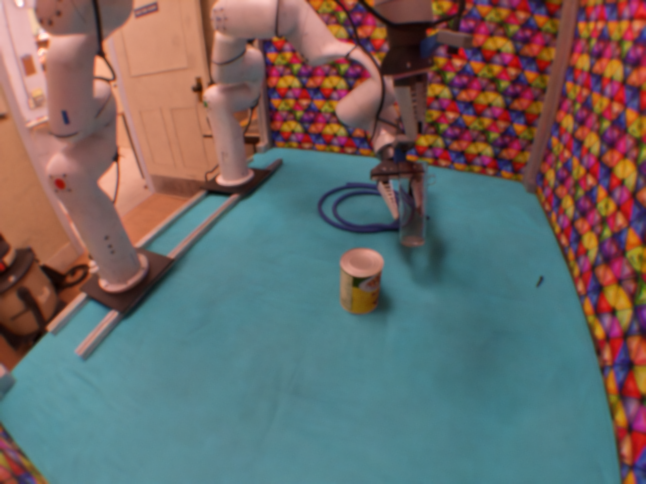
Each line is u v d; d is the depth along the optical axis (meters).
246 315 0.567
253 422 0.402
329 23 0.916
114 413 0.391
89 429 0.362
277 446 0.373
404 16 0.300
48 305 1.328
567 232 0.683
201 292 0.615
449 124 0.997
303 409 0.420
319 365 0.481
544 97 0.816
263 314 0.569
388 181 0.601
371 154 1.173
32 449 0.311
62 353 0.469
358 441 0.378
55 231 1.700
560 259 0.664
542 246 0.709
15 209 1.384
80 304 0.563
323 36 0.541
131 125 2.250
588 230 0.578
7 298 1.077
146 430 0.376
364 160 1.147
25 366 0.432
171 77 1.806
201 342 0.515
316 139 1.208
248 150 2.259
